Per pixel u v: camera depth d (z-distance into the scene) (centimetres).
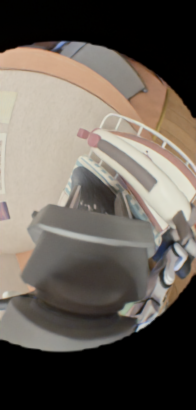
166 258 27.3
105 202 19.5
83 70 11.4
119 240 5.5
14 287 56.5
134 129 36.3
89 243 5.9
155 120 47.9
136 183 6.2
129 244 5.2
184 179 5.2
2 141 21.7
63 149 32.7
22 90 13.7
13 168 29.6
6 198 36.7
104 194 20.1
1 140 21.3
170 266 19.5
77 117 25.3
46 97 17.6
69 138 30.3
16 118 19.1
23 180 34.8
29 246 88.8
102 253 5.2
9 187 33.9
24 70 8.9
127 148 6.5
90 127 29.7
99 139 8.3
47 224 7.0
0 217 42.3
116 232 6.0
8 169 28.9
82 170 25.4
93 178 23.3
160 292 12.2
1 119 17.2
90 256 5.2
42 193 44.2
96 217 7.2
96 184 22.0
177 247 29.1
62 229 6.6
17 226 54.4
